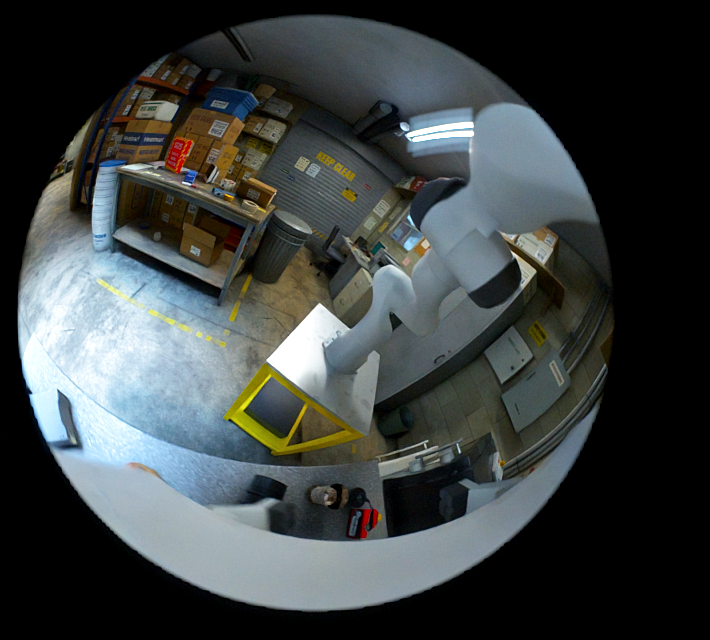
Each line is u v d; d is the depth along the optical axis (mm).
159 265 1329
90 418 85
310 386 523
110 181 518
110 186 553
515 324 956
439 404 1374
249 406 878
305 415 1291
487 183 78
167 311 1145
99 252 842
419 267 368
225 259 1657
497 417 813
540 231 588
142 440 140
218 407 966
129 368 707
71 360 354
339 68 663
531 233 690
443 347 1245
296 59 584
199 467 172
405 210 3015
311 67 743
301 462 988
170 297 1234
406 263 2564
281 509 51
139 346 838
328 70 752
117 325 775
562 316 482
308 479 248
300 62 649
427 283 353
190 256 1350
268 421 877
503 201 75
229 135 1104
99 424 95
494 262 150
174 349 1016
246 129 1972
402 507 244
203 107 733
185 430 735
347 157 2698
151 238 1179
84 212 711
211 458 194
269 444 873
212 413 915
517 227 88
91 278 704
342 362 621
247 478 201
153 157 841
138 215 1195
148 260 1263
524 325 865
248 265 2207
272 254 1901
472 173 98
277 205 3288
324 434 1248
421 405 1539
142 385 716
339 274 2917
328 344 695
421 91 550
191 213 1493
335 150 2601
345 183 3059
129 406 577
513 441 560
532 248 685
